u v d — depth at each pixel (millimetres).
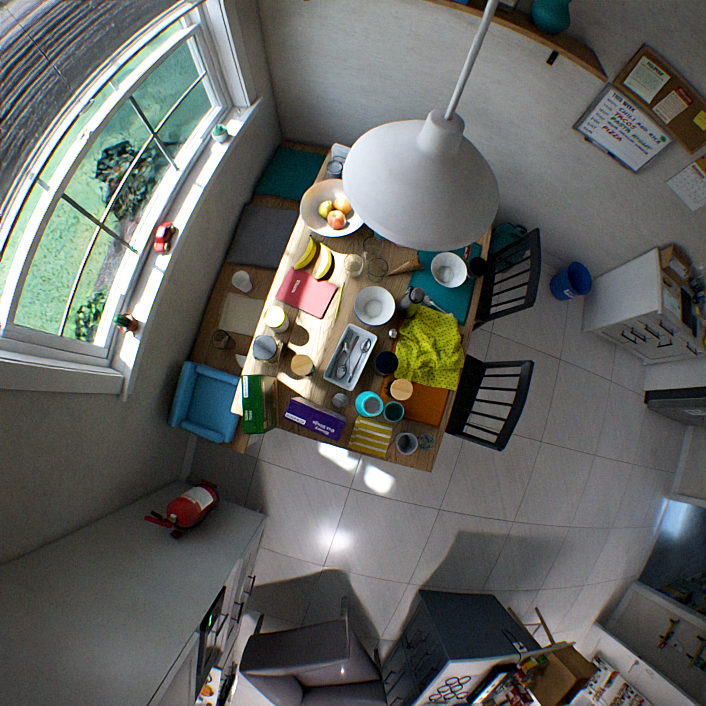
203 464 2029
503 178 1597
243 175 1548
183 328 1519
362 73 1159
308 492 2038
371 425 1349
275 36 961
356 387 1370
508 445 2110
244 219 1670
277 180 1689
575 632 1913
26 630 239
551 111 979
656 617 1279
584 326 2179
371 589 1971
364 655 1526
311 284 1396
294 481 2042
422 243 583
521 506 2066
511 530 2044
